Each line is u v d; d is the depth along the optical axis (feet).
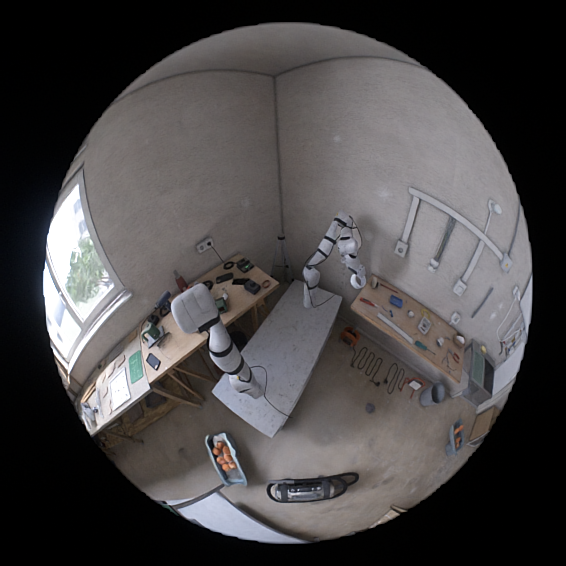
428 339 2.351
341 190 3.374
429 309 2.892
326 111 2.200
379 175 2.472
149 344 2.449
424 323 2.599
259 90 2.110
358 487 1.414
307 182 3.941
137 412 2.143
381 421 3.045
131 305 2.606
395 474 1.300
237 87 1.717
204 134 2.208
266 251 5.778
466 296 1.851
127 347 2.348
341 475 1.769
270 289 3.666
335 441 2.898
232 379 1.760
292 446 2.905
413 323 2.709
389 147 1.912
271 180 4.369
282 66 1.333
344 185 3.235
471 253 1.487
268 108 2.716
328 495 1.179
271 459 2.577
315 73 1.404
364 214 3.285
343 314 5.730
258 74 1.623
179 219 2.956
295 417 3.586
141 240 2.370
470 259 1.550
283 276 7.340
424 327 2.579
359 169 2.721
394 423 2.846
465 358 2.007
